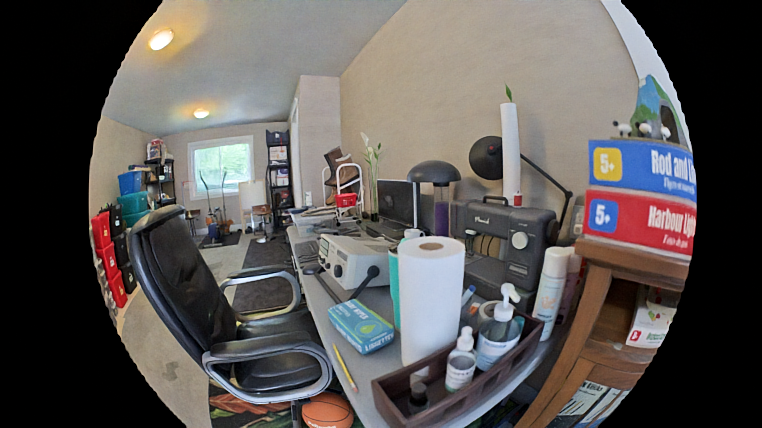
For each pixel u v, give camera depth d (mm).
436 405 241
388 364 436
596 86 471
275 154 4250
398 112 1571
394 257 514
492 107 889
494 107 880
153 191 3083
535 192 769
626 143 197
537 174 753
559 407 258
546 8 513
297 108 2737
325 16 1372
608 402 130
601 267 255
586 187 581
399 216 1341
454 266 362
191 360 878
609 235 232
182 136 3659
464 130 1059
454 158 1148
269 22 1270
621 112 413
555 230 512
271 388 587
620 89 389
